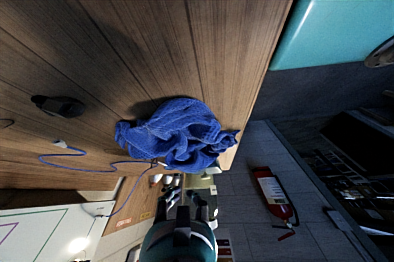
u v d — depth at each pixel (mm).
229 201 896
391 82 1023
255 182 966
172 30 63
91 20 58
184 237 94
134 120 136
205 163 167
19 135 157
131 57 74
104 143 192
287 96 1127
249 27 63
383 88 1083
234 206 867
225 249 713
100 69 80
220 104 117
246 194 912
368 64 237
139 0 52
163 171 450
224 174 1055
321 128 1771
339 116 1426
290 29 187
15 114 118
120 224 485
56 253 237
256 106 1244
